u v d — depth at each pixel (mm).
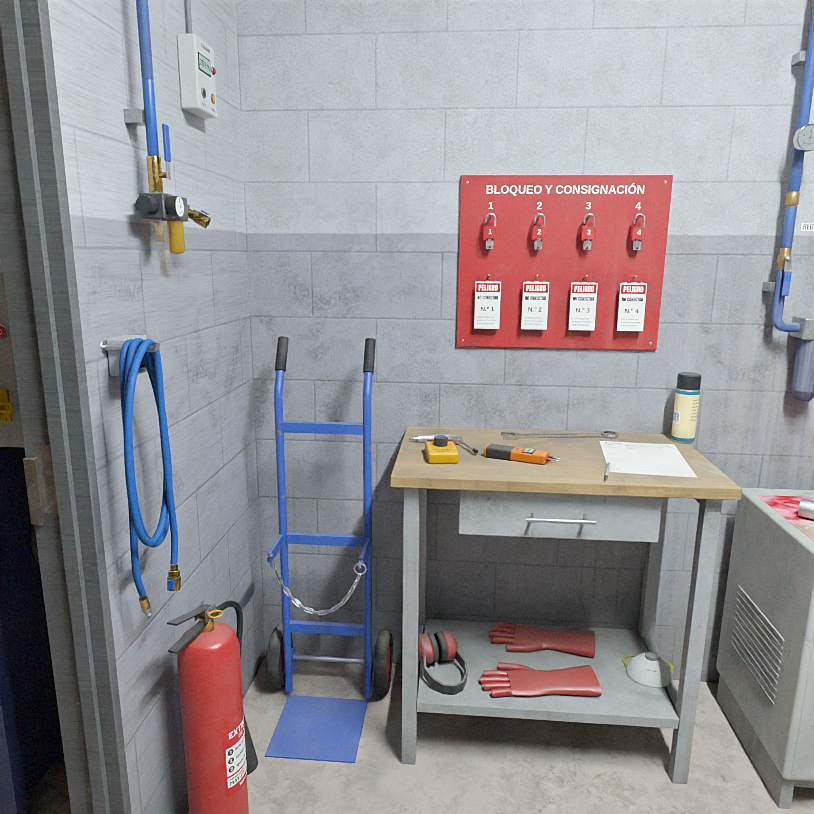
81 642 1261
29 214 1083
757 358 1995
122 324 1316
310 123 1953
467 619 2274
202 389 1732
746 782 1821
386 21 1873
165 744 1568
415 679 1811
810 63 1743
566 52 1852
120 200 1295
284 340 1962
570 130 1896
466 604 2262
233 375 1965
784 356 1987
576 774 1844
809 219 1895
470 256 1988
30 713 1659
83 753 1337
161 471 1507
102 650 1278
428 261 2014
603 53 1844
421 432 2060
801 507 1758
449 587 2253
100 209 1225
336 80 1920
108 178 1250
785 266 1847
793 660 1660
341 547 2254
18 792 1598
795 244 1913
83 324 1181
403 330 2068
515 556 2207
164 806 1571
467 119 1913
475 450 1822
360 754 1912
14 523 1579
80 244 1165
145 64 1282
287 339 1970
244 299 2045
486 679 1900
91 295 1203
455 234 1989
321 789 1786
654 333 1993
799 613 1637
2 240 1111
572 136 1900
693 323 1988
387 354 2089
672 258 1951
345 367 2111
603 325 2000
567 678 1887
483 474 1671
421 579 2179
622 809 1729
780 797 1728
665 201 1906
